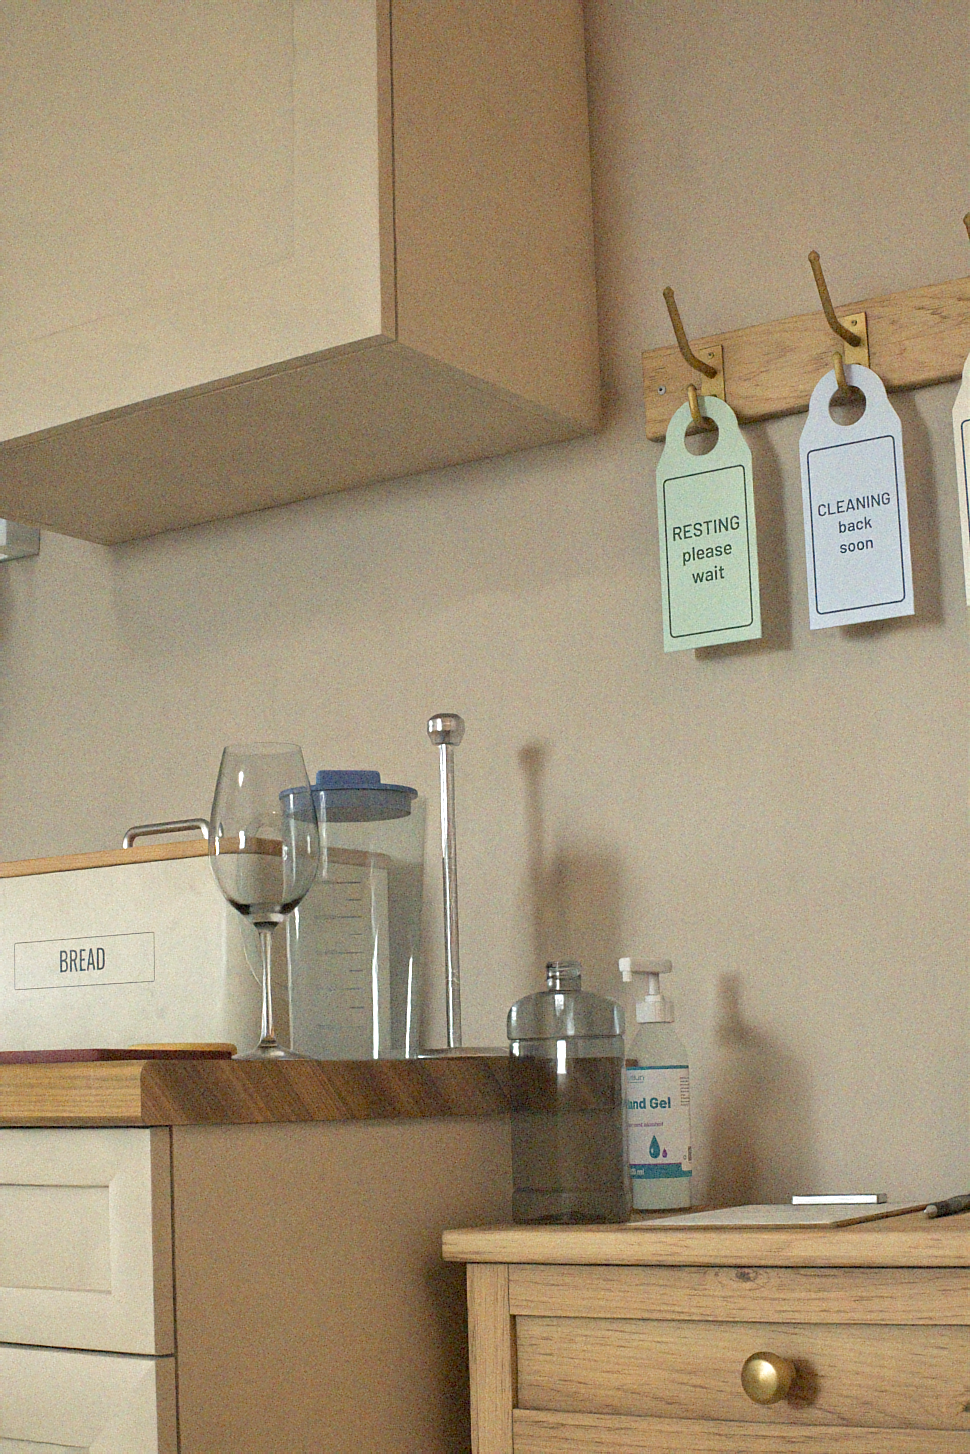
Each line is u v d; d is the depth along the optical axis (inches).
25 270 74.72
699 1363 55.90
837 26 71.57
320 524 81.89
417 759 78.06
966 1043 65.09
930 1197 65.17
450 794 71.24
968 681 66.41
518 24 73.59
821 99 71.63
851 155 70.76
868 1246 52.81
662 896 71.74
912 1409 52.41
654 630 73.07
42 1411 53.91
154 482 79.37
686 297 73.82
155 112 71.98
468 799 76.60
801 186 71.72
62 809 87.98
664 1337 56.58
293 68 68.22
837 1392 53.61
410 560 79.27
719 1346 55.64
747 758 70.50
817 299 70.92
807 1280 54.14
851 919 67.75
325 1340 57.28
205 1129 54.42
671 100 75.07
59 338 72.87
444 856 70.96
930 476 67.89
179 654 85.24
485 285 69.85
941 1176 65.06
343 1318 58.02
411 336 66.02
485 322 69.60
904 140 69.69
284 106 68.60
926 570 67.63
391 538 79.88
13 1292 54.92
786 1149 68.12
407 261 66.30
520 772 75.49
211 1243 54.07
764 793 70.00
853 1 71.32
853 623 66.98
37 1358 54.20
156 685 85.75
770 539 70.91
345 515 81.25
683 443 71.16
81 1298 53.54
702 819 71.18
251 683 82.93
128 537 86.95
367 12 66.71
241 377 68.31
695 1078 70.22
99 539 87.09
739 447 69.96
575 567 75.16
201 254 69.89
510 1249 58.69
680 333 70.28
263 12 69.68
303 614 81.86
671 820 71.88
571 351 73.92
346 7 67.24
